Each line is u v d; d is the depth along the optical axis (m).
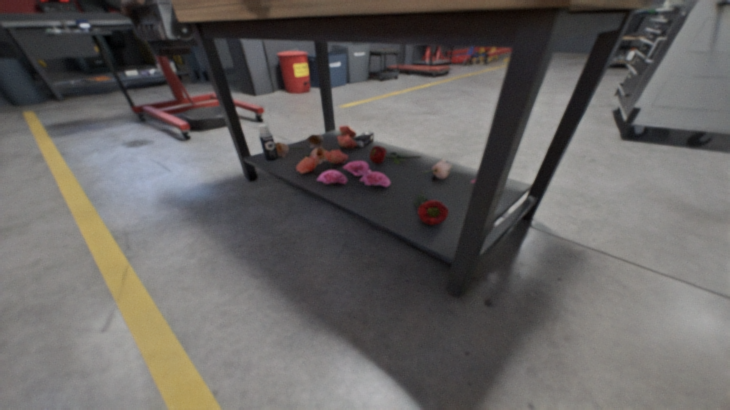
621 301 0.867
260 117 2.466
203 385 0.691
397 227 0.947
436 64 5.456
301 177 1.268
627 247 1.067
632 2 0.601
